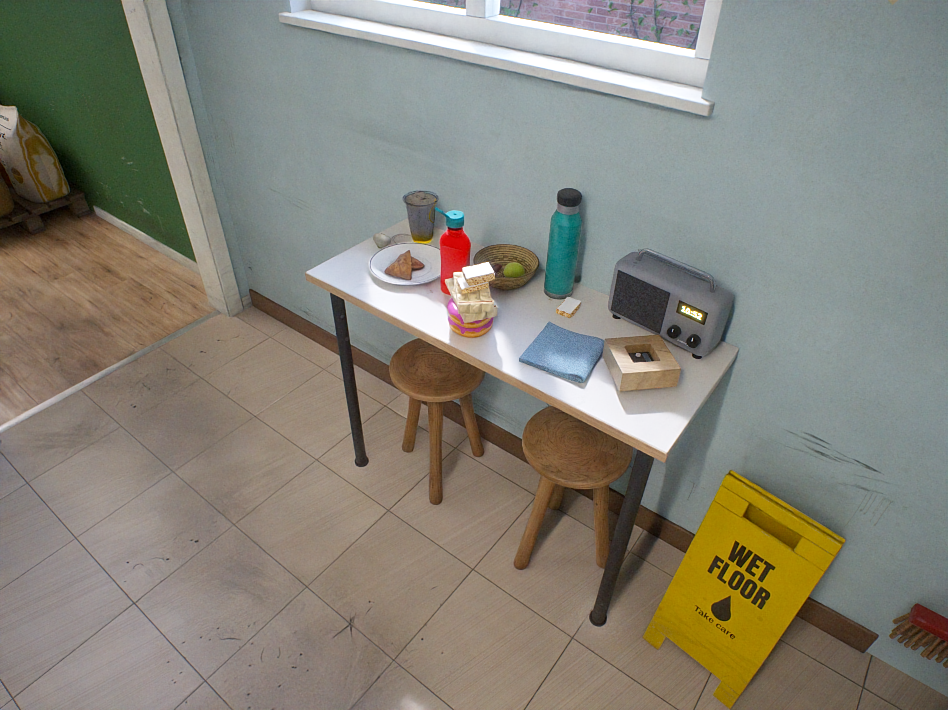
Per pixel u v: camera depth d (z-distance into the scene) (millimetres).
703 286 1298
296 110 1926
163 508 1918
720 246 1301
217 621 1640
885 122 1009
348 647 1596
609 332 1424
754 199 1208
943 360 1136
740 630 1417
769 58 1068
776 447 1463
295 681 1525
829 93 1039
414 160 1723
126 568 1753
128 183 2976
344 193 1986
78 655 1554
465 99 1513
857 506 1405
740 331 1371
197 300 2799
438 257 1645
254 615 1657
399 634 1627
